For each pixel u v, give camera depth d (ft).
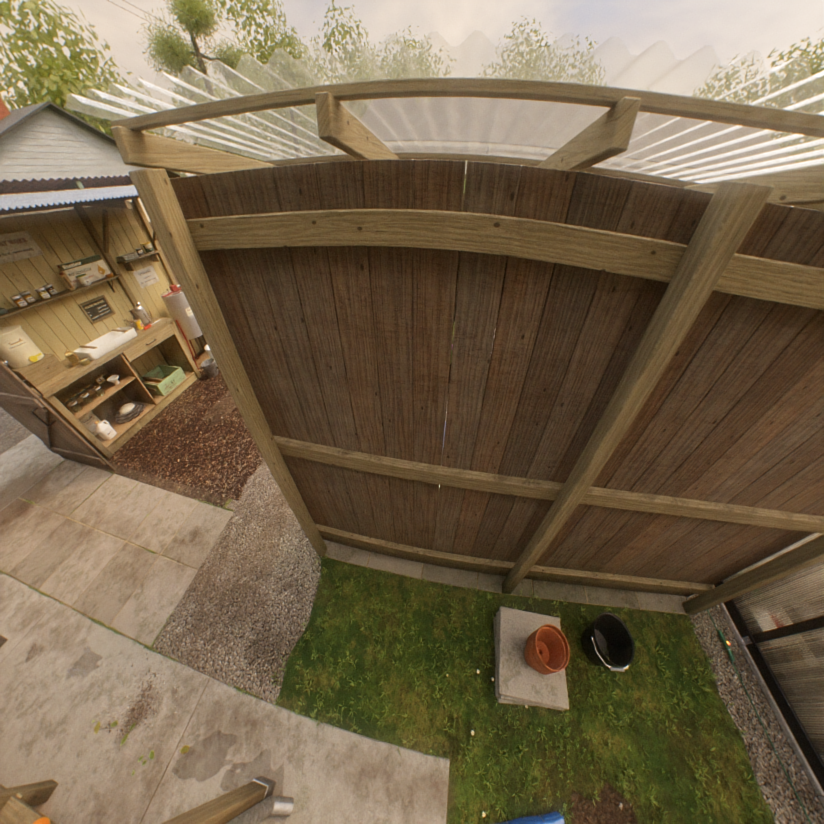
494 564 5.636
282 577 6.118
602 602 5.756
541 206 1.906
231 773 3.757
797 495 3.105
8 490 7.202
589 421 3.049
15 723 3.821
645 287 2.073
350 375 3.291
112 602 5.351
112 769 3.615
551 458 3.534
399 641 5.327
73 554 6.009
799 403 2.342
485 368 2.902
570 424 3.131
